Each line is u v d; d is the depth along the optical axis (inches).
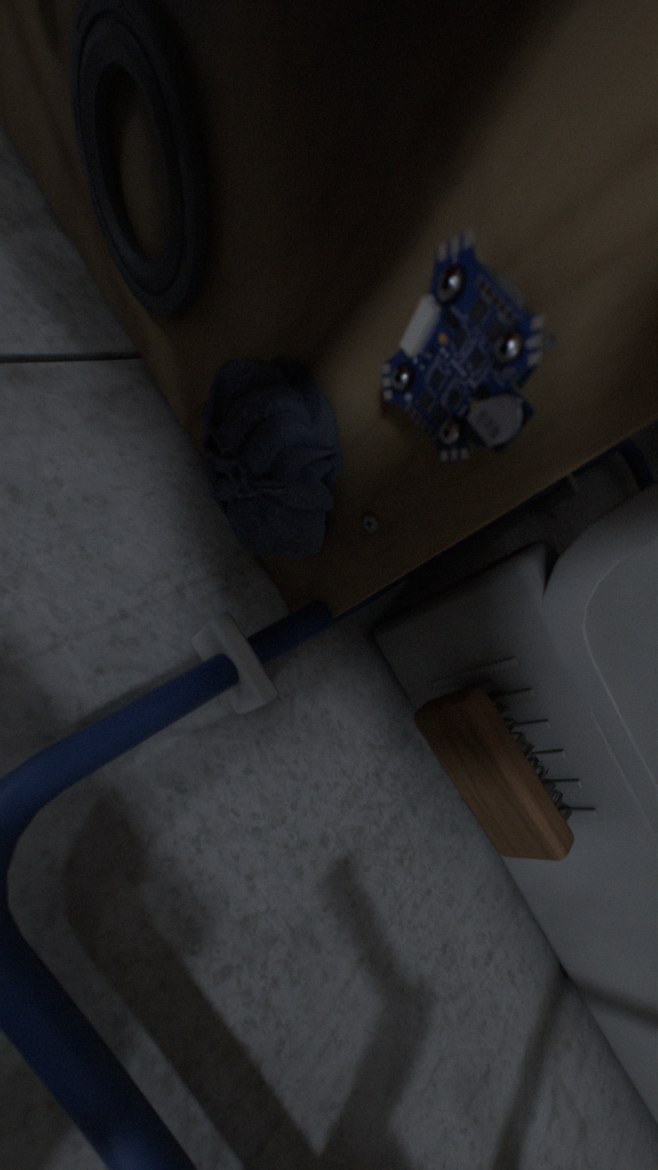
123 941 6.75
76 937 6.44
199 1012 7.13
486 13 3.72
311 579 8.53
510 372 3.90
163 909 7.13
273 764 8.72
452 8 3.83
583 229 3.87
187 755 7.84
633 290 3.84
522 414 3.98
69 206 7.98
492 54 3.79
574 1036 12.03
